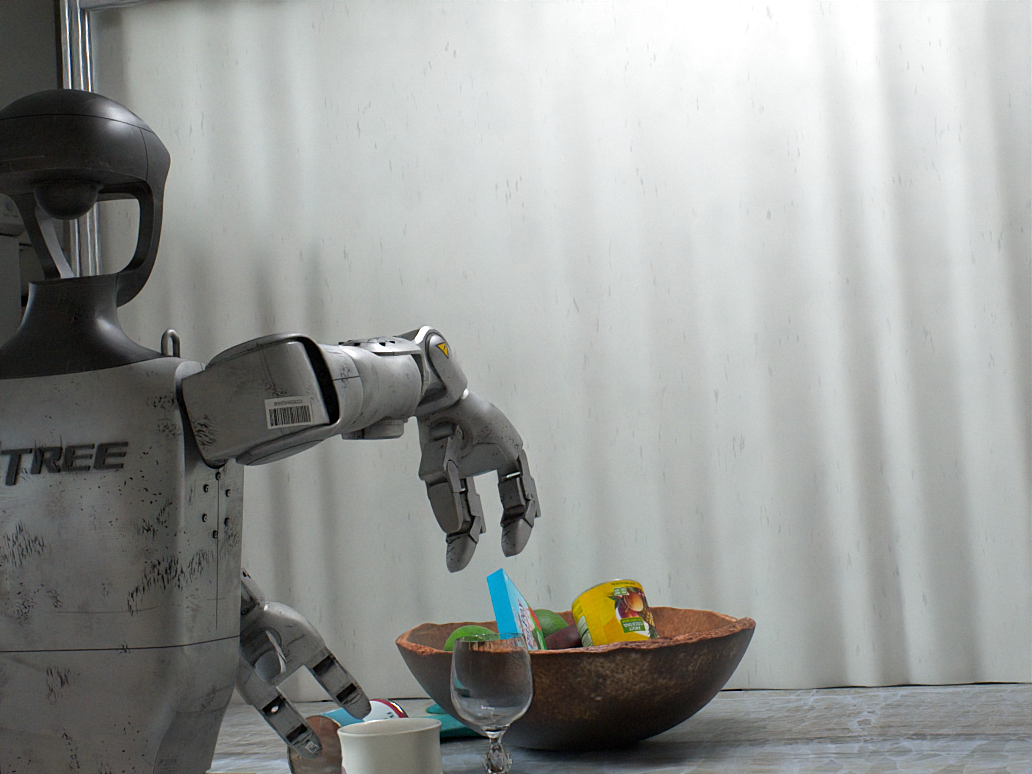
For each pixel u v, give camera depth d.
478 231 2.486
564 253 2.439
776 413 2.344
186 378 1.280
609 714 1.868
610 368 2.419
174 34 2.643
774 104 2.381
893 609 2.298
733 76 2.391
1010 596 2.248
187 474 1.267
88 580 1.253
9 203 2.797
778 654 2.322
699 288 2.396
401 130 2.524
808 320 2.352
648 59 2.434
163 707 1.245
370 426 1.463
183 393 1.275
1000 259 2.272
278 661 1.614
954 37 2.309
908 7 2.336
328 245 2.546
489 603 2.449
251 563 2.548
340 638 2.507
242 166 2.601
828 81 2.356
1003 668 2.250
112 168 1.313
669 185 2.414
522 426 2.439
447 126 2.508
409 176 2.516
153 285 2.624
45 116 1.299
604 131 2.441
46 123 1.296
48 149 1.288
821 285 2.346
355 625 2.497
